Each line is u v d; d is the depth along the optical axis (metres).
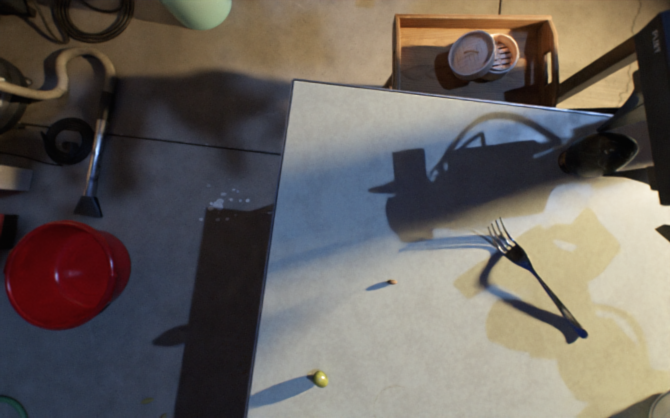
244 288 1.084
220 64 1.145
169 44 1.151
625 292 0.351
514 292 0.351
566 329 0.348
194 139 1.124
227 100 1.135
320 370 0.345
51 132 1.120
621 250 0.354
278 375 0.345
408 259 0.354
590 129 0.365
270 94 1.136
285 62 1.145
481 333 0.348
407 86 0.674
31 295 0.995
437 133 0.365
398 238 0.356
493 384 0.344
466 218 0.358
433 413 0.342
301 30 1.154
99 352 1.069
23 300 0.969
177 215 1.104
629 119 0.280
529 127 0.365
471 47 0.617
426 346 0.347
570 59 1.143
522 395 0.343
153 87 1.139
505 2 1.160
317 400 0.343
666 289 0.351
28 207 1.107
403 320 0.349
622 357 0.346
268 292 0.352
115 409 1.055
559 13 1.157
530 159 0.363
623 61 0.574
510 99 0.671
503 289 0.351
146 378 1.062
